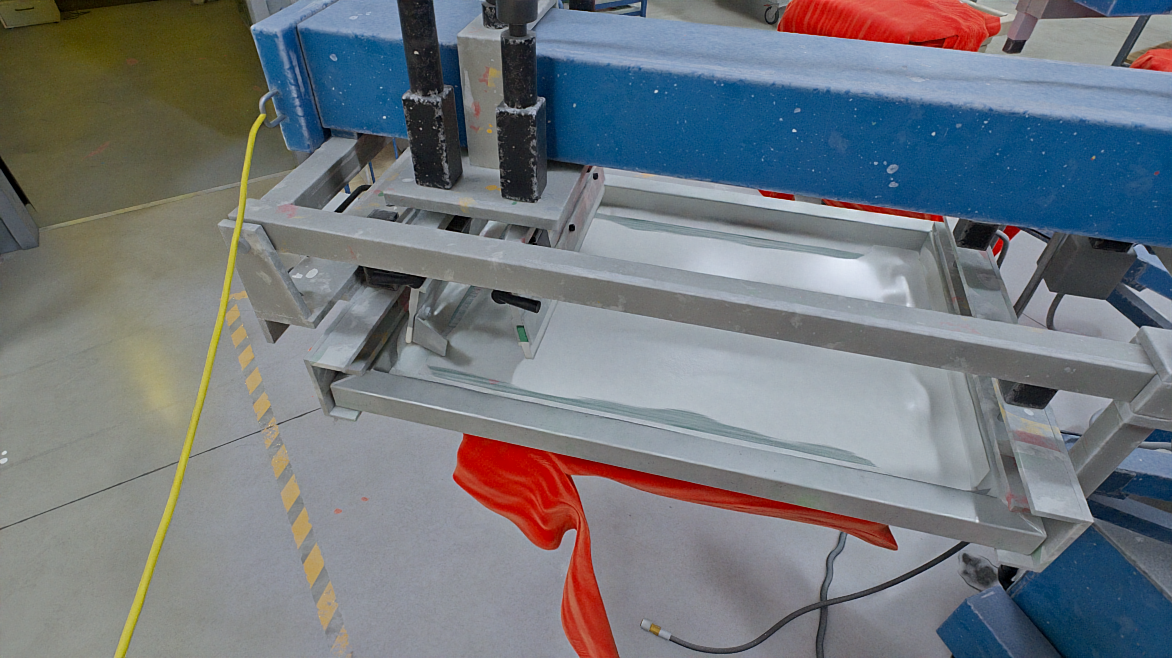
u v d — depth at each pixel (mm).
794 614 1586
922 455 757
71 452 1907
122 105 3599
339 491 1833
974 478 736
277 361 2197
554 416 745
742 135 674
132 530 1730
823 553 1730
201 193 2954
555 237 852
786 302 596
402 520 1771
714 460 705
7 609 1570
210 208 2869
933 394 827
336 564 1674
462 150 789
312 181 731
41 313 2343
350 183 2715
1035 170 628
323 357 729
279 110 755
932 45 2427
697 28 735
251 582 1634
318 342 746
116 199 2903
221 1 4953
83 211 2827
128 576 1637
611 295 626
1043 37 4812
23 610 1569
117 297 2417
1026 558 671
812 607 1596
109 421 1993
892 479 693
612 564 1693
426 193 714
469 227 803
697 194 1110
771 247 1065
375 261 671
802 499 700
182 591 1613
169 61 4072
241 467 1883
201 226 2766
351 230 663
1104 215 640
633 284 611
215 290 2460
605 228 1091
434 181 715
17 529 1723
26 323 2303
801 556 1722
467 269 648
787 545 1745
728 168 702
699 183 3132
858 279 1005
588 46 685
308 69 744
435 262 652
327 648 1522
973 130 617
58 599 1590
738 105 654
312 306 759
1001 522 658
